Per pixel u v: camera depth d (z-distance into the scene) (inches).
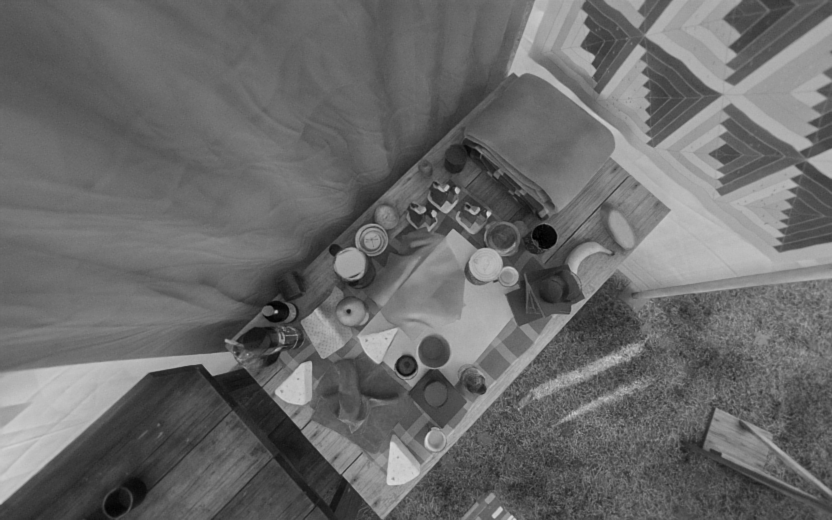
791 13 25.34
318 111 26.68
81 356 26.97
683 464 66.92
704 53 30.48
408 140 42.93
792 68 27.32
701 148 36.31
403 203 43.50
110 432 33.72
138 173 18.49
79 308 22.20
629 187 43.69
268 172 27.57
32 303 19.64
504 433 67.72
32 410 32.61
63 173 15.72
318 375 40.70
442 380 39.05
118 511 35.43
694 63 31.43
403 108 36.32
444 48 33.77
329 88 25.84
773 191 34.41
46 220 17.34
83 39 13.76
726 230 45.81
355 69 24.97
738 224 39.67
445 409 38.63
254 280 40.16
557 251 42.65
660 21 30.92
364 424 39.14
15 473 38.58
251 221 29.69
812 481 54.15
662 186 47.23
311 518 36.14
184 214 22.52
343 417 38.22
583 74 40.37
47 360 24.75
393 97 33.66
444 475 66.32
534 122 38.58
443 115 44.70
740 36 27.98
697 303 70.76
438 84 38.52
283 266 43.45
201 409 37.65
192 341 39.00
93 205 17.90
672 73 33.43
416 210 39.23
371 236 42.61
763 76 28.76
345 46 22.82
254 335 31.58
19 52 12.96
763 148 32.48
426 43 29.00
